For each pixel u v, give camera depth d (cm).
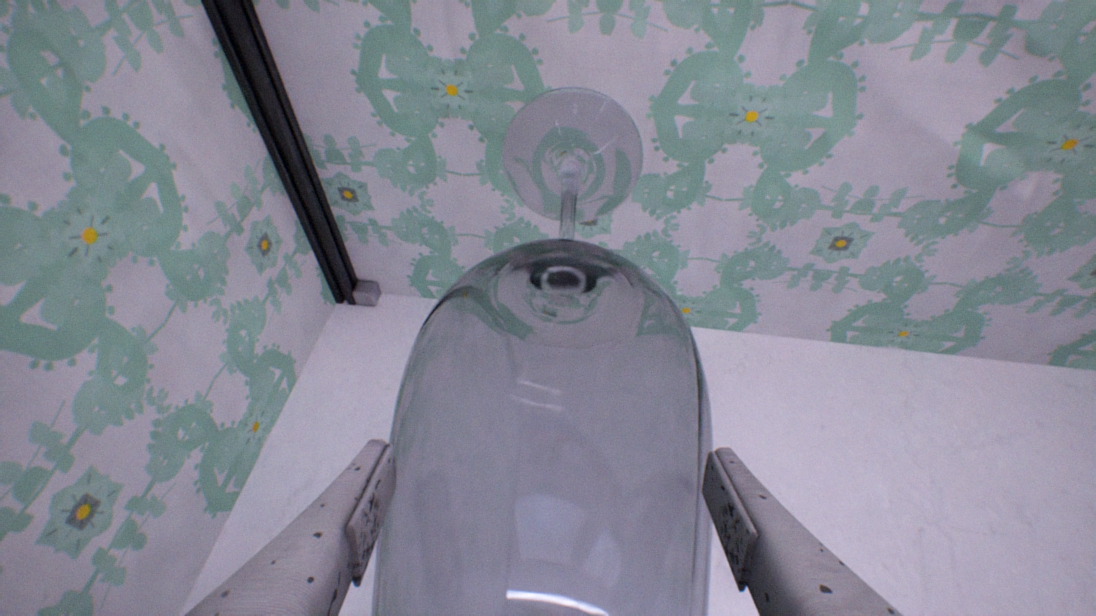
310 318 47.2
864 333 49.0
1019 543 39.1
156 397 30.8
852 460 42.9
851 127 34.2
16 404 23.2
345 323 50.3
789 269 44.1
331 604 7.0
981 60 30.3
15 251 22.4
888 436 44.4
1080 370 49.2
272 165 39.4
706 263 44.7
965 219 38.4
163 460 31.9
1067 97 31.2
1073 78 30.4
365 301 51.1
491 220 43.8
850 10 29.1
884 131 34.1
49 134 23.3
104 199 26.2
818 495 41.0
